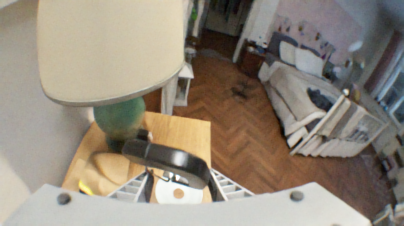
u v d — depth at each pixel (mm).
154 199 286
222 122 1674
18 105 117
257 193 1167
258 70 2650
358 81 2971
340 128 1206
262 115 1949
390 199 1264
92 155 264
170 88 794
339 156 1690
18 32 79
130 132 296
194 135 437
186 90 1574
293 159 1529
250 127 1727
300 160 1542
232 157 1381
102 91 135
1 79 71
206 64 2603
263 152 1507
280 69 2012
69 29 86
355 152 1640
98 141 338
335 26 2154
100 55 115
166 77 191
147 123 424
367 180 1529
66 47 94
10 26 58
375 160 2037
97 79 126
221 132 1568
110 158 292
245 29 2471
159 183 298
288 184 1284
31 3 77
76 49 99
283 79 1907
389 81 1982
